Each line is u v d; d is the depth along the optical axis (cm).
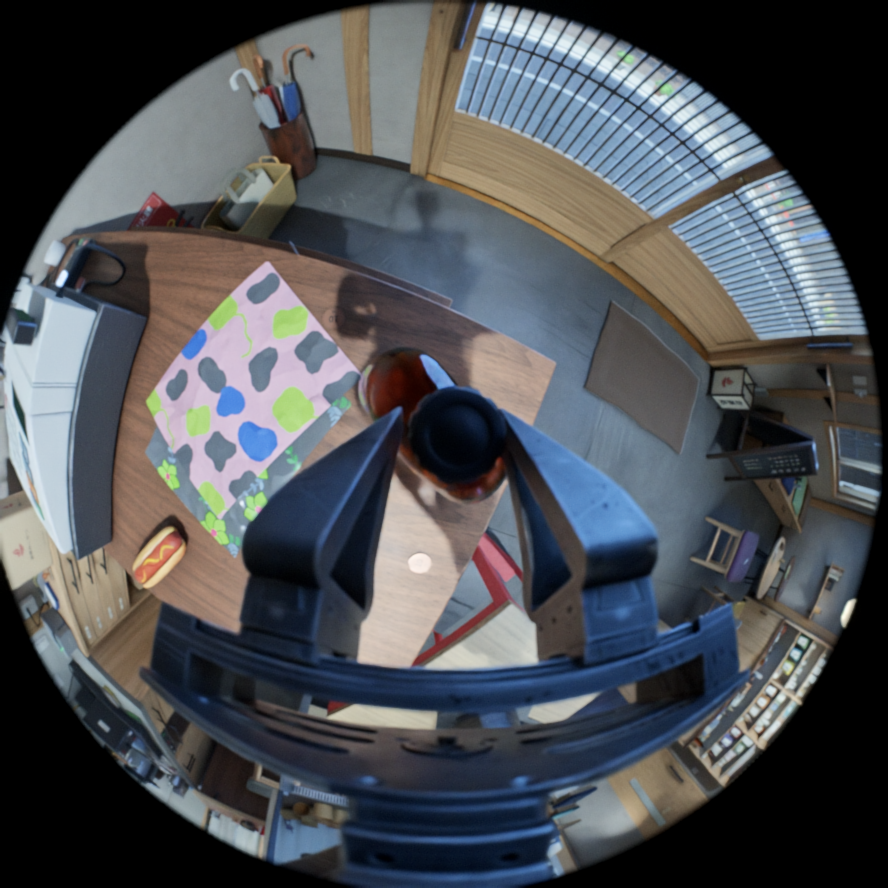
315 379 29.2
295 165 89.1
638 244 96.0
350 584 9.0
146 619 81.5
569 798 102.9
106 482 24.9
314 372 29.1
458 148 86.5
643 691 5.6
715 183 36.8
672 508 143.9
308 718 6.1
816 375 56.7
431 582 33.1
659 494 141.2
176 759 47.4
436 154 93.1
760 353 91.9
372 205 109.3
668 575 150.7
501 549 120.5
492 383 31.4
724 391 123.8
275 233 105.6
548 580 8.8
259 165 78.4
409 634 33.6
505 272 119.5
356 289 28.8
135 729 31.0
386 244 112.8
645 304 128.5
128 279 23.5
